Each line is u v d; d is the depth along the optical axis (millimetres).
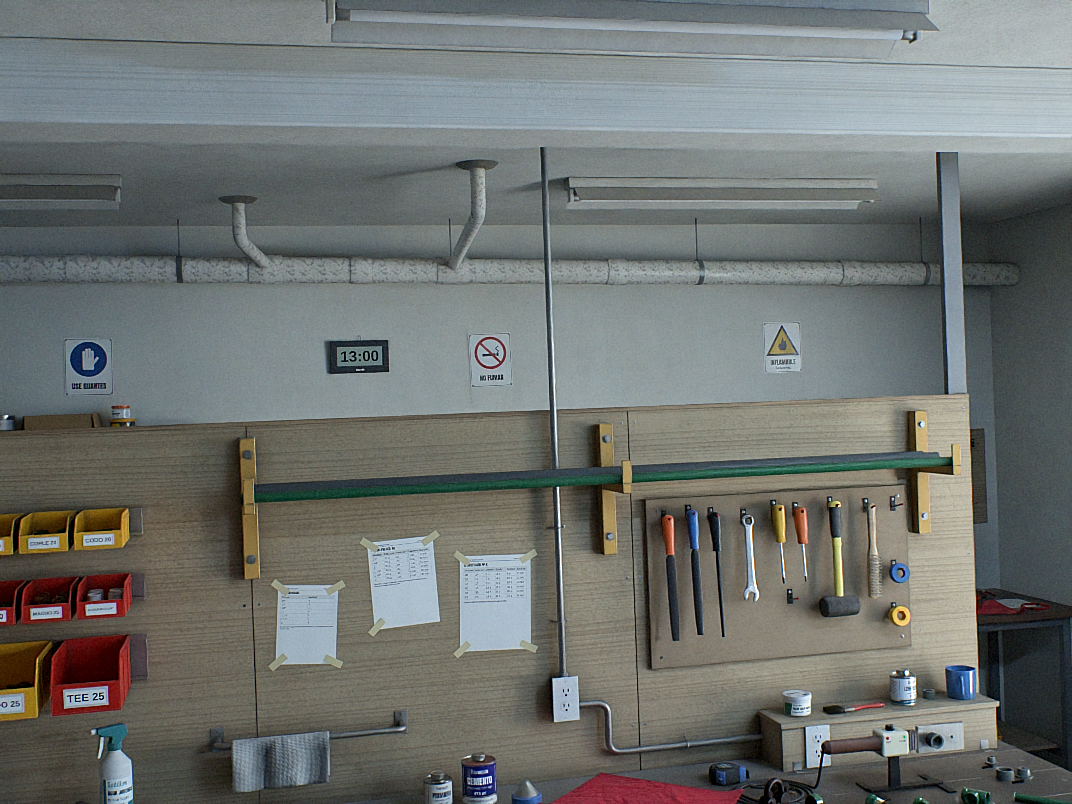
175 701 2974
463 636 3137
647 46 2471
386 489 2901
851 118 2968
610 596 3228
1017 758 3216
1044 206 5570
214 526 2997
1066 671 5451
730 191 4492
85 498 2929
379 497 3090
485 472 3153
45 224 5025
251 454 2980
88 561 2930
